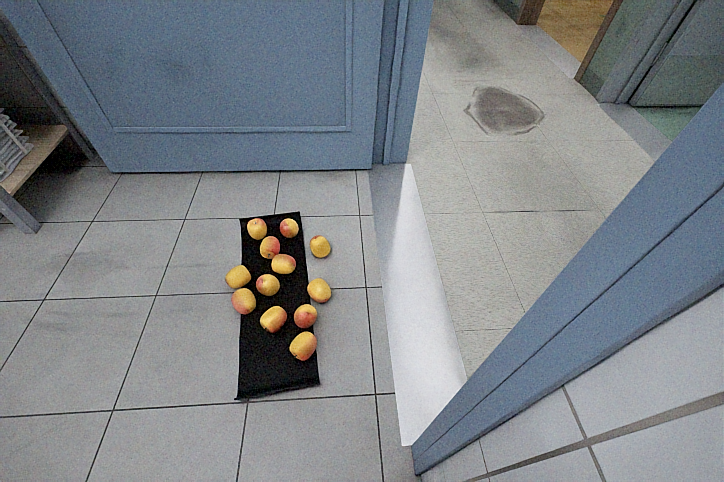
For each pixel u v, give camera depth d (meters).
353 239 1.112
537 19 2.533
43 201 1.173
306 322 0.853
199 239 1.088
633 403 0.184
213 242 1.082
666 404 0.165
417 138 1.512
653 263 0.157
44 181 1.239
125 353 0.842
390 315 0.934
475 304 0.969
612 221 0.180
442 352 0.868
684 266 0.143
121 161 1.232
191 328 0.891
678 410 0.159
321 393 0.798
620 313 0.176
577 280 0.207
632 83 1.696
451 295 0.986
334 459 0.713
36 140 1.168
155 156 1.225
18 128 1.210
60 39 0.921
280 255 0.981
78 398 0.772
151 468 0.692
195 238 1.090
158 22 0.907
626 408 0.188
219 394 0.788
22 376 0.798
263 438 0.733
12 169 1.057
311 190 1.260
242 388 0.794
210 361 0.837
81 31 0.911
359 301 0.962
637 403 0.181
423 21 0.989
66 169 1.287
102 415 0.751
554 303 0.230
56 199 1.181
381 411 0.777
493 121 1.631
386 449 0.728
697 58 1.588
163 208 1.172
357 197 1.245
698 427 0.151
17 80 1.122
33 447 0.708
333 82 1.062
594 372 0.211
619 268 0.176
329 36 0.961
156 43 0.945
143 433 0.731
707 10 1.431
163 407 0.766
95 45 0.938
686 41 1.524
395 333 0.899
